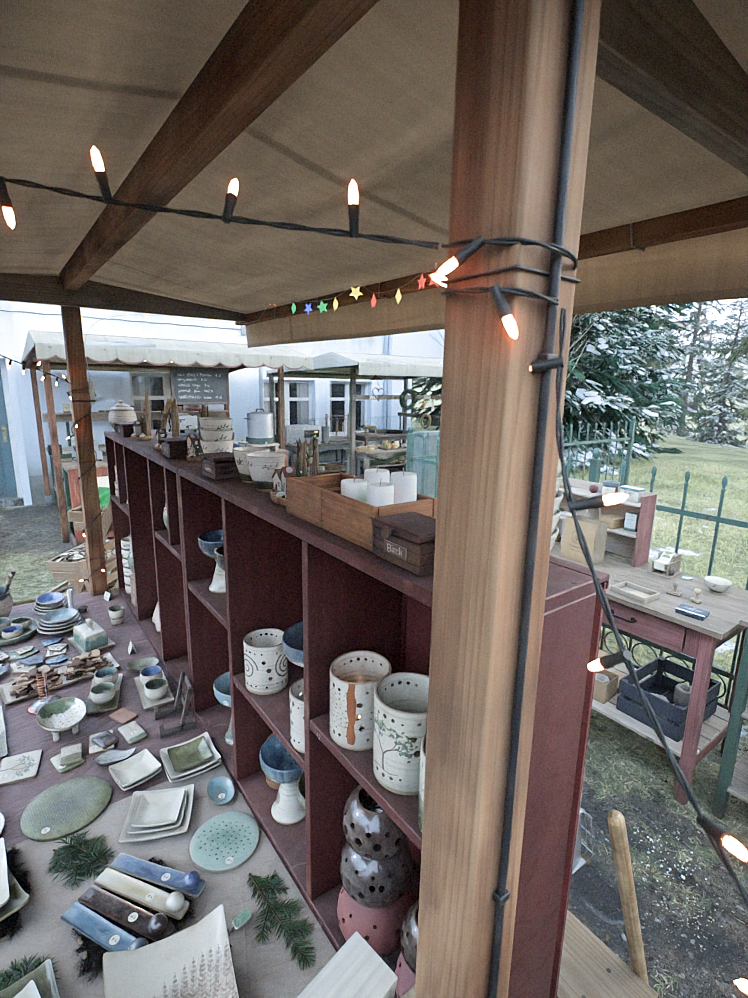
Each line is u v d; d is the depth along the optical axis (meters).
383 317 1.772
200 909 0.984
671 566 2.655
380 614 0.956
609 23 0.431
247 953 0.910
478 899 0.431
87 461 2.265
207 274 1.786
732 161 0.648
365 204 1.047
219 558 1.215
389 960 0.888
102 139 0.898
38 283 2.022
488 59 0.321
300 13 0.502
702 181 0.840
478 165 0.336
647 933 1.747
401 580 0.636
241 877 1.048
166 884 1.001
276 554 1.226
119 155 0.980
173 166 0.852
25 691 1.610
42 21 0.577
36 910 0.975
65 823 1.157
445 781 0.436
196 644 1.497
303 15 0.498
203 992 0.829
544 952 0.753
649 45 0.468
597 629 0.676
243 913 0.966
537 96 0.305
